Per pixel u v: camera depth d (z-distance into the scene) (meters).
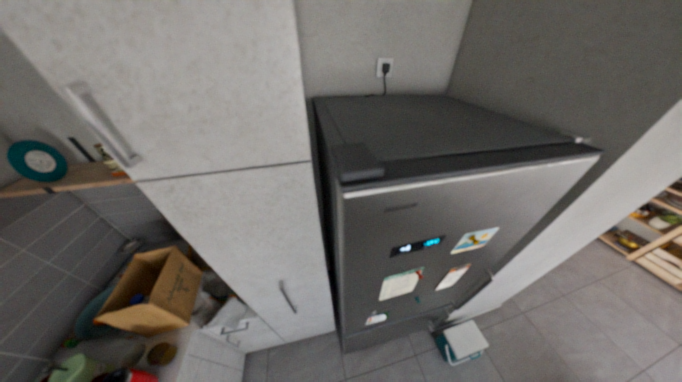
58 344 0.726
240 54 0.284
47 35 0.217
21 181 0.674
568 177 0.479
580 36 0.486
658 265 1.906
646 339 1.423
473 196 0.414
